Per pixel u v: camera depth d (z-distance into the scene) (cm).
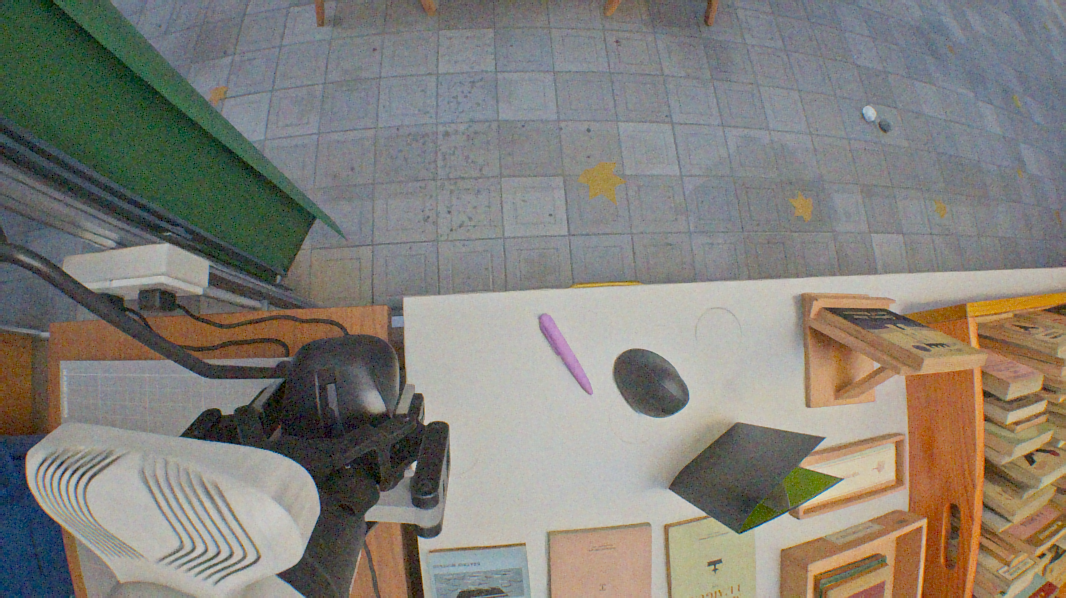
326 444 20.2
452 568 48.9
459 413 53.0
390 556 53.1
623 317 56.6
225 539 8.3
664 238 144.1
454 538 50.7
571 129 147.0
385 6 148.9
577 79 150.3
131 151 54.4
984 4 199.2
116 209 42.1
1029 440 40.6
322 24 144.6
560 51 151.6
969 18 191.2
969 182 165.4
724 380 56.6
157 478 8.1
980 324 60.7
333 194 136.5
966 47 184.1
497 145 143.7
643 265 142.0
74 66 38.2
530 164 144.0
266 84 140.2
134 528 8.0
